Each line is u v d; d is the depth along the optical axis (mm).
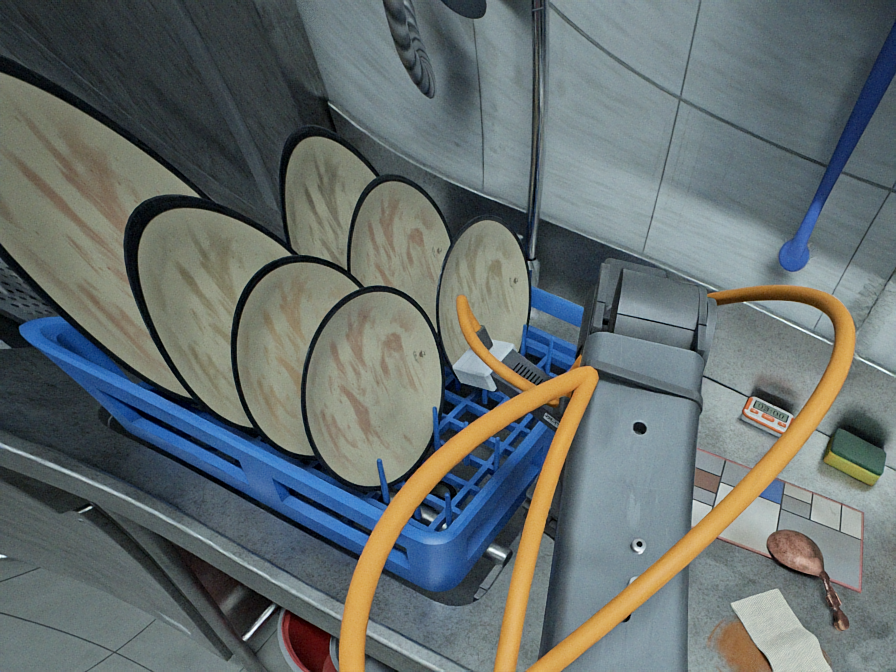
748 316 842
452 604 950
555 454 213
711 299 279
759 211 735
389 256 728
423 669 585
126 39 942
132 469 645
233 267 595
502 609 644
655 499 239
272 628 1460
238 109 906
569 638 175
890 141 647
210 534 603
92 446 651
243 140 922
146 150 598
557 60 724
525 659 617
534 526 199
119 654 1344
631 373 244
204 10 851
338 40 845
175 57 914
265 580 595
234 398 633
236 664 1390
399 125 864
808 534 800
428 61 544
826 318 807
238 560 595
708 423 891
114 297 600
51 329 602
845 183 678
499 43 745
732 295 294
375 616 609
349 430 612
